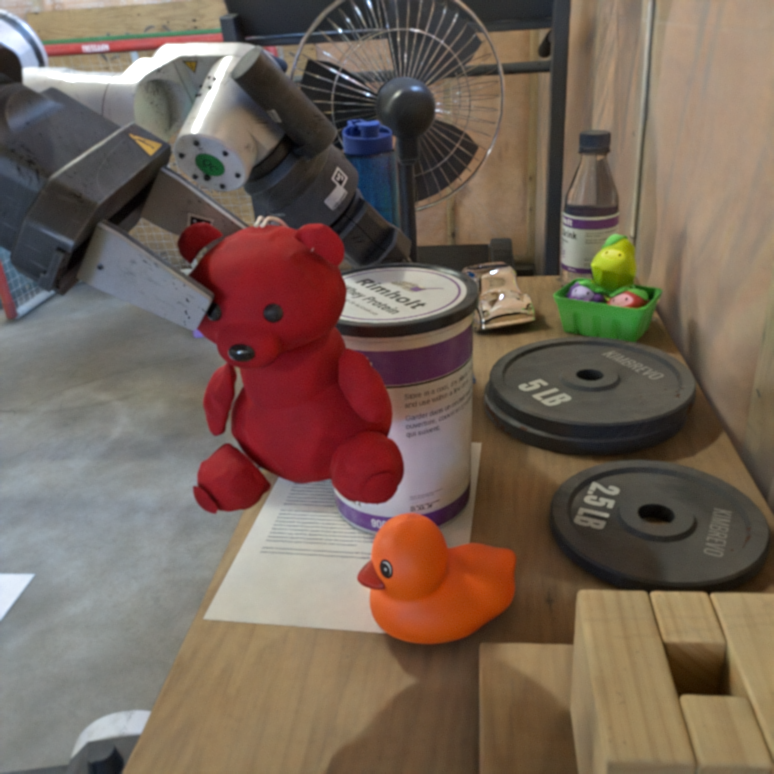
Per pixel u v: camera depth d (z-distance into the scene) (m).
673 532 0.567
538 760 0.400
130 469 2.228
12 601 1.737
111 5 3.395
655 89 1.150
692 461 0.675
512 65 1.855
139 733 1.160
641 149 1.205
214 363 2.879
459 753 0.427
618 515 0.592
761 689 0.326
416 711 0.454
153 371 2.848
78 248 0.367
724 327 0.802
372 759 0.427
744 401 0.775
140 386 2.737
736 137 0.770
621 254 0.908
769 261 0.712
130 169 0.373
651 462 0.653
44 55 0.745
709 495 0.612
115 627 1.645
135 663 1.549
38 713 1.451
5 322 3.436
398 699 0.463
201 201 0.418
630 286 0.923
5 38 0.707
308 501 0.656
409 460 0.567
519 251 3.712
